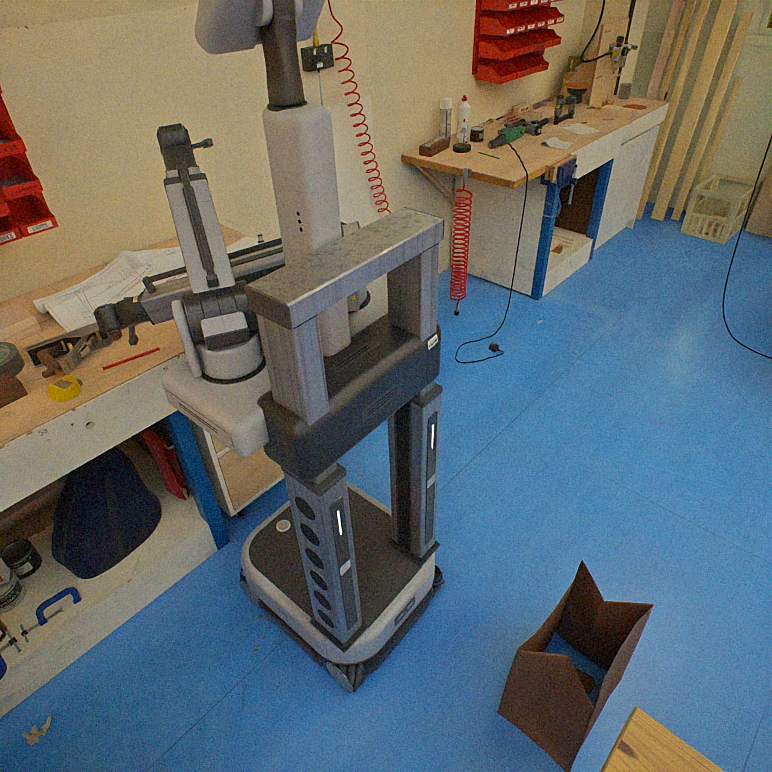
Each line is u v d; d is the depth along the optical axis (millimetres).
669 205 4525
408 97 2887
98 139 1883
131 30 1825
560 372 2886
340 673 1632
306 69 2341
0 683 1619
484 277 3663
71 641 1753
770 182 3890
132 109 1924
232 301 1079
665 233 4145
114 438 1541
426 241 1094
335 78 2500
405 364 1215
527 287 3464
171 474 1939
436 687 1697
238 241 2169
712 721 1597
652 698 1650
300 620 1616
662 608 1867
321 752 1572
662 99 4015
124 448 2322
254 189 2420
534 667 1404
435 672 1732
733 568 1973
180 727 1636
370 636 1571
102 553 1819
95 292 1771
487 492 2283
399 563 1744
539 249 3269
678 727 1588
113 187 1982
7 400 1425
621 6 3636
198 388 1135
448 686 1698
